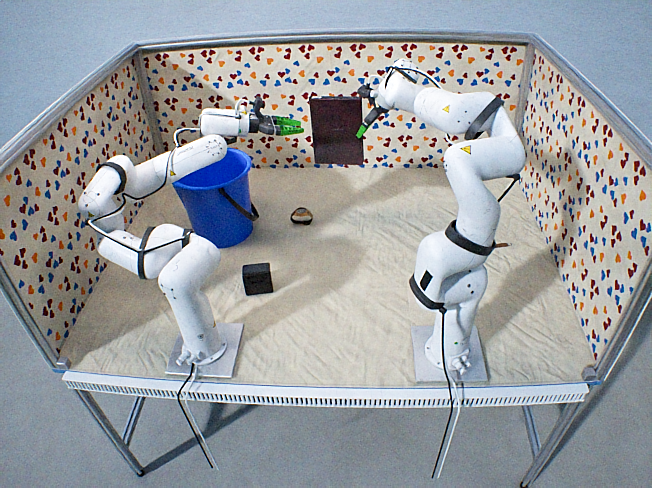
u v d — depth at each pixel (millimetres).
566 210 1443
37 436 1833
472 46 1698
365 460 1770
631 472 1612
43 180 1235
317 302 1442
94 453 1787
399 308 1410
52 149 1272
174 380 1232
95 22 1759
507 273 1506
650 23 1626
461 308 1100
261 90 1855
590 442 1744
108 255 1150
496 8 1669
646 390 1902
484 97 948
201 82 1841
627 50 1709
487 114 935
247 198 1625
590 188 1270
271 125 1337
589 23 1663
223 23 1762
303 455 1796
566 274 1440
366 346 1303
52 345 1225
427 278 1000
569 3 1625
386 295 1454
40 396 2000
